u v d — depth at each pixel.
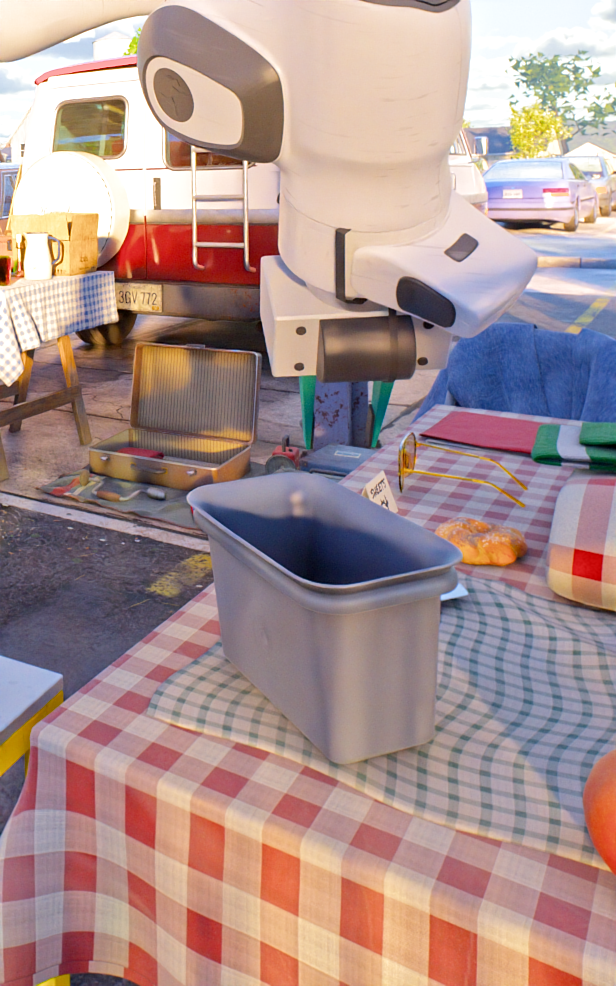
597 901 0.529
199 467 3.436
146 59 0.520
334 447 3.504
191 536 3.044
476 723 0.702
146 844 0.642
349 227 0.483
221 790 0.632
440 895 0.536
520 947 0.508
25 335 3.551
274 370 0.567
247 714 0.719
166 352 4.026
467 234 0.490
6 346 3.436
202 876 0.615
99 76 5.690
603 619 0.858
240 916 0.600
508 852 0.569
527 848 0.572
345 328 0.533
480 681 0.760
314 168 0.482
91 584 2.694
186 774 0.649
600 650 0.791
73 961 0.661
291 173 0.501
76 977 1.365
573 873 0.551
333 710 0.645
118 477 3.627
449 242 0.488
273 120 0.479
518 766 0.650
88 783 0.675
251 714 0.719
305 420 0.623
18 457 3.965
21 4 0.653
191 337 6.902
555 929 0.510
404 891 0.544
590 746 0.671
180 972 0.622
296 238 0.514
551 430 1.071
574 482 0.943
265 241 5.040
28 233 3.828
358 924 0.557
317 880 0.574
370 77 0.432
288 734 0.692
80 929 0.665
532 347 2.123
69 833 0.676
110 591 2.645
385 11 0.417
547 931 0.509
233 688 0.757
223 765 0.658
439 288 0.469
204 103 0.498
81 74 5.776
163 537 3.041
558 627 0.834
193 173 5.153
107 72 5.659
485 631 0.842
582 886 0.541
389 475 1.288
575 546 0.878
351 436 3.943
